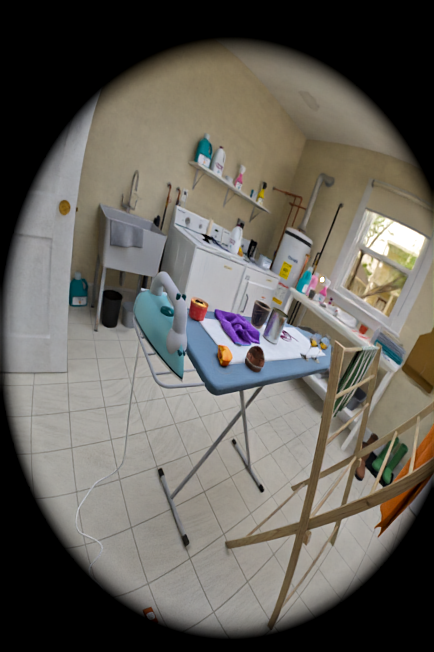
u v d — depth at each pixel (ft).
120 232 5.371
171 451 4.438
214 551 3.309
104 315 6.470
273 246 11.558
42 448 3.195
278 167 9.755
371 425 7.733
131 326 7.166
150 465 4.000
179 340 1.680
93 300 7.021
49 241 3.420
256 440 5.751
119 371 5.487
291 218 10.677
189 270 6.425
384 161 7.223
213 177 7.924
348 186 8.428
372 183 7.443
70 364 4.875
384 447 6.989
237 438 5.520
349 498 5.402
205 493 4.053
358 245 8.273
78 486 3.106
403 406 6.896
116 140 5.769
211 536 3.480
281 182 10.268
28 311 3.624
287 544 3.860
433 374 6.005
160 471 3.912
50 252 3.499
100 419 4.222
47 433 3.437
